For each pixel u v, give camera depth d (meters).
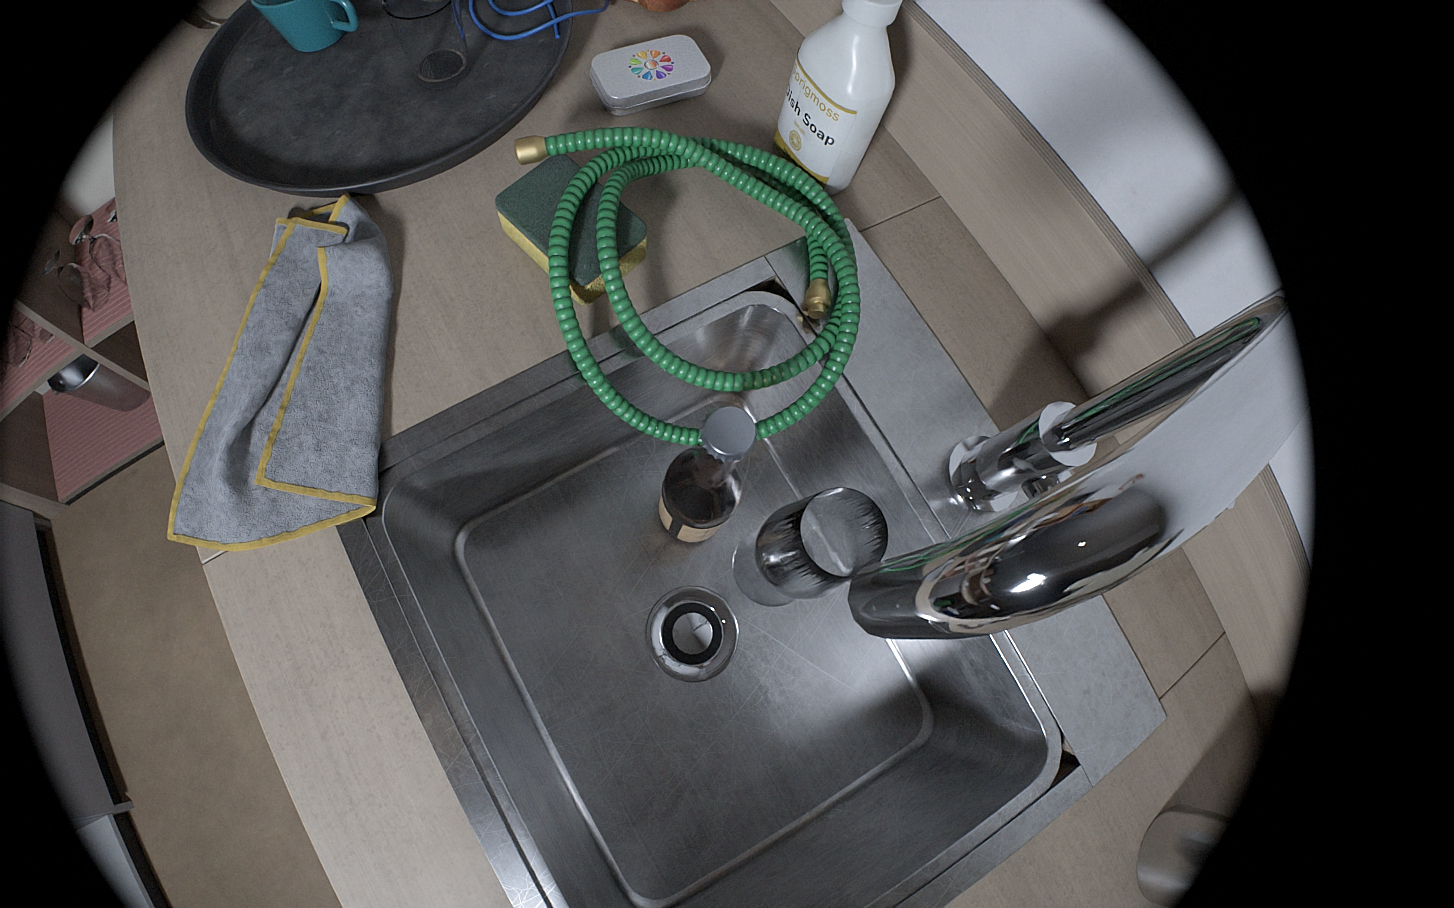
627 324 0.374
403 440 0.376
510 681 0.480
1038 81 0.331
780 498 0.541
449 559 0.493
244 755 1.156
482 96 0.443
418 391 0.386
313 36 0.434
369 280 0.394
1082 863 0.328
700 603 0.516
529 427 0.406
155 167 0.428
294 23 0.413
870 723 0.496
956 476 0.375
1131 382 0.241
